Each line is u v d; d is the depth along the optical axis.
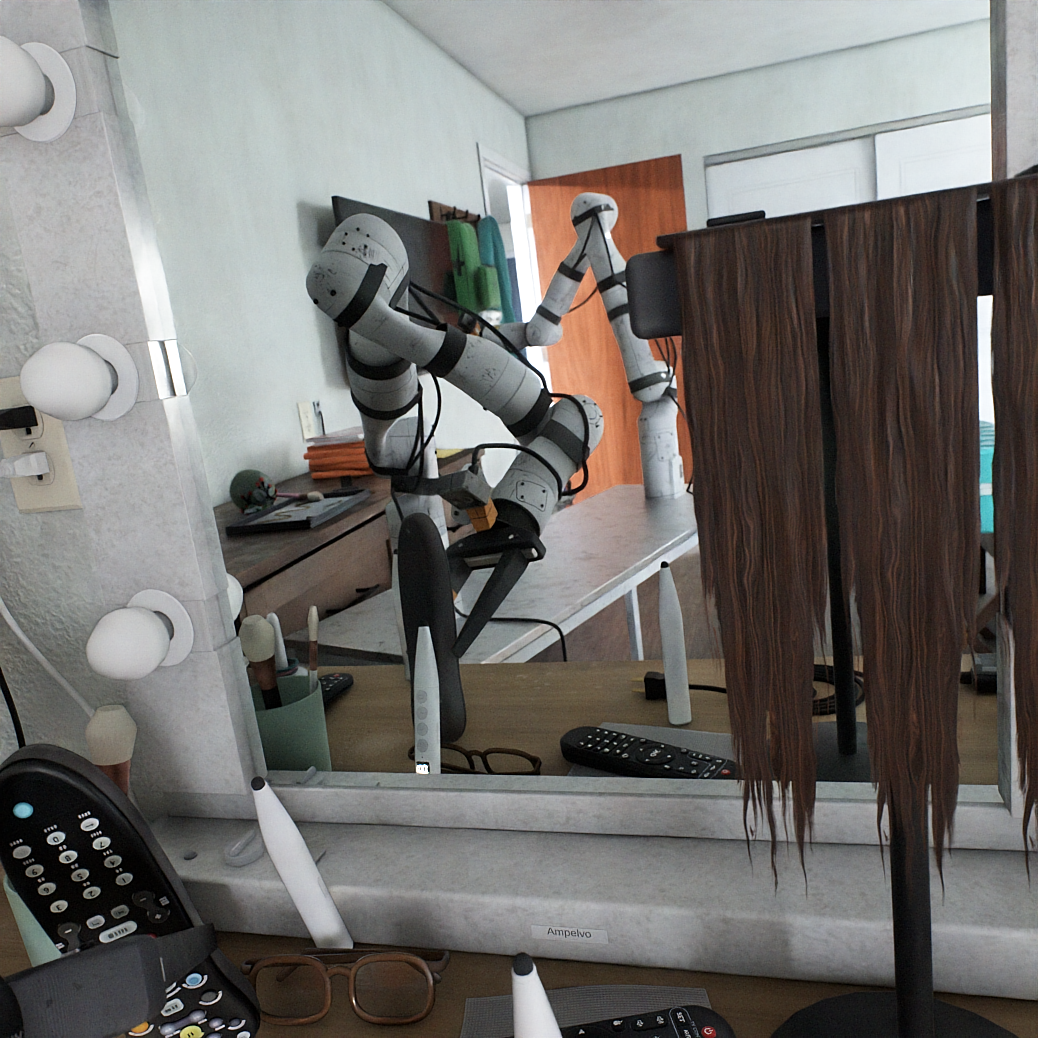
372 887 0.588
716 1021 0.475
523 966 0.326
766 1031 0.483
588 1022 0.504
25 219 0.606
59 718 0.794
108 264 0.597
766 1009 0.498
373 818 0.663
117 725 0.586
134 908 0.435
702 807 0.585
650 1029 0.474
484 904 0.562
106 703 0.775
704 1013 0.481
